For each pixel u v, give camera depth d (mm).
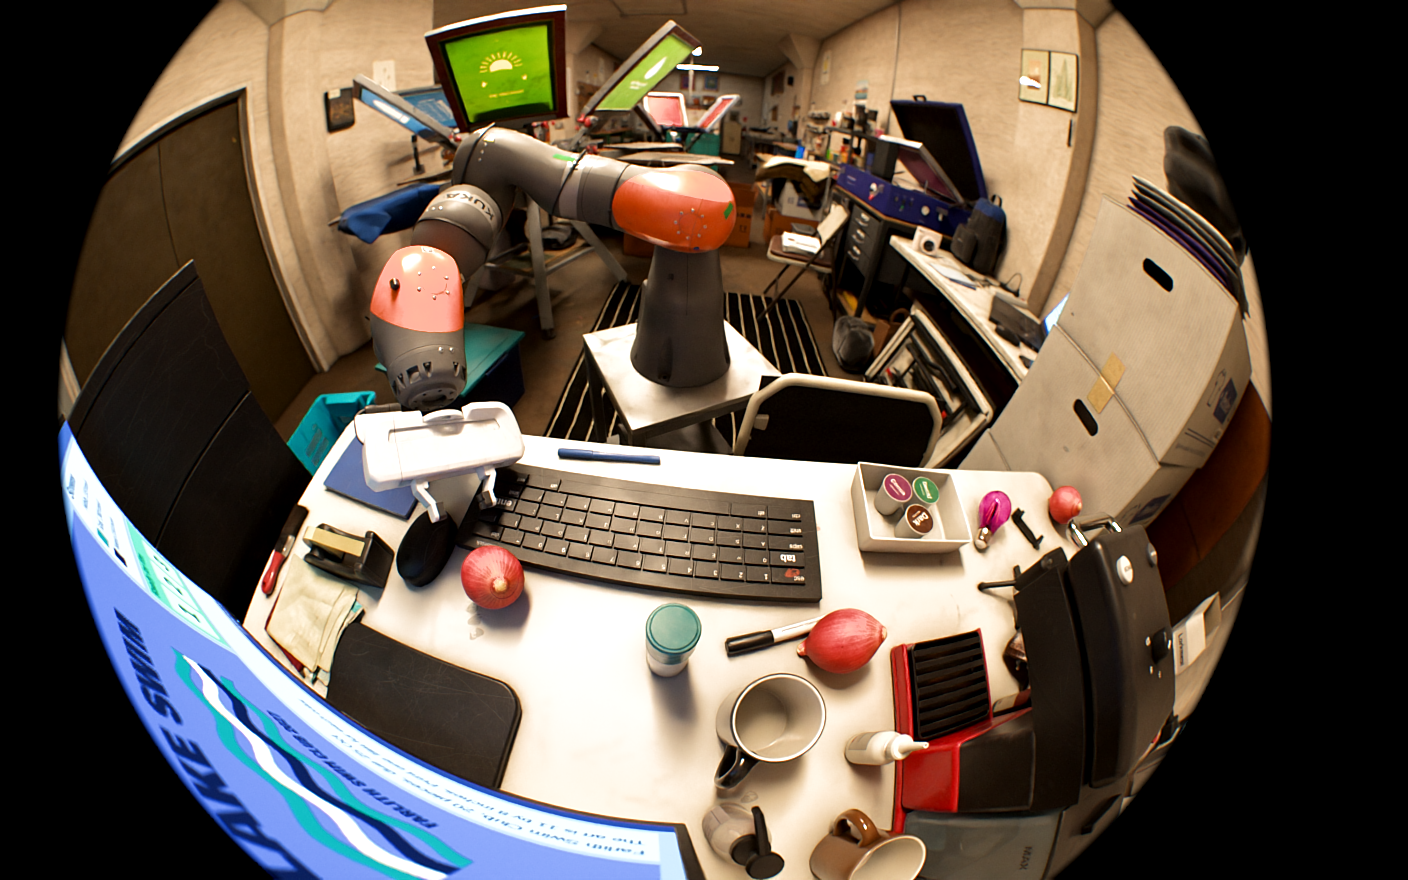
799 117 4822
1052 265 1024
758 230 3748
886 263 1862
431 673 284
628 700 304
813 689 237
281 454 426
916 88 1866
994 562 389
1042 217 961
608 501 454
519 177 566
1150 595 66
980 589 361
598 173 571
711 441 1113
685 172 562
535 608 370
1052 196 853
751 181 6370
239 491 322
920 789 166
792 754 200
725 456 540
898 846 122
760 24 3434
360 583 353
